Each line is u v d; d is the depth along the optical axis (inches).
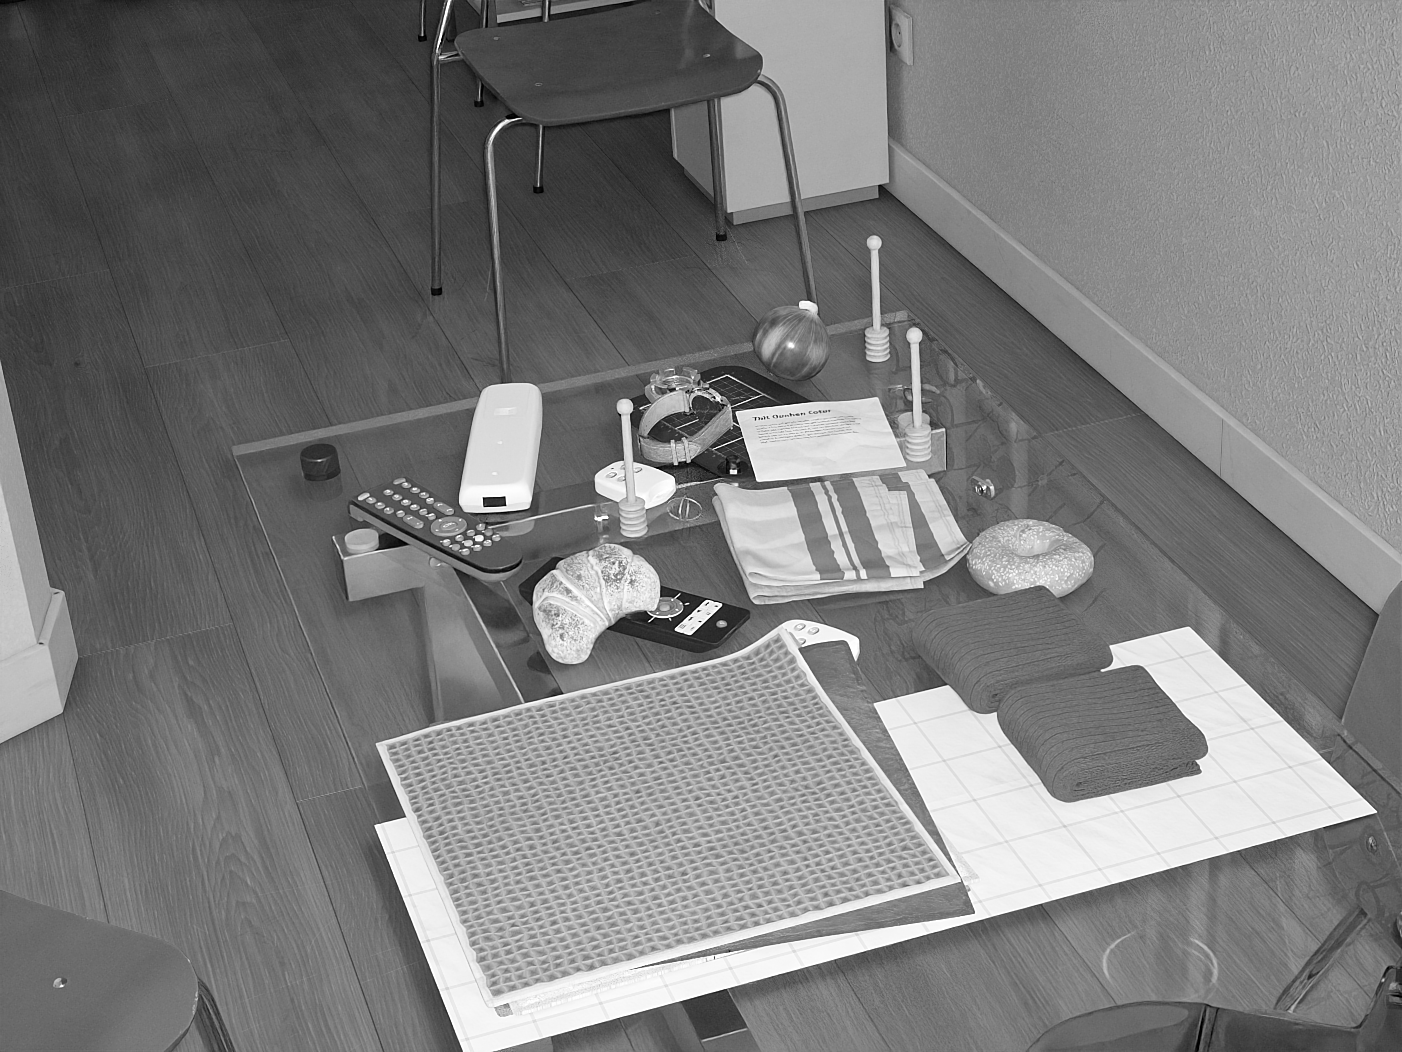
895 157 171.57
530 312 160.22
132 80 205.74
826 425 79.49
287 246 172.43
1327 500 125.06
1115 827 60.24
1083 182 145.30
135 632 128.37
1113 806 60.98
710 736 64.08
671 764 63.09
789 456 77.80
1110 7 137.34
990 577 69.64
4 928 78.30
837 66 167.35
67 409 151.94
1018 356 150.18
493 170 143.71
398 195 179.51
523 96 142.37
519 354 154.80
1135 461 137.75
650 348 154.38
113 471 144.35
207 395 152.44
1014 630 65.70
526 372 152.48
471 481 75.96
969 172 161.22
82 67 209.52
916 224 168.92
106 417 150.64
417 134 190.32
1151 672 66.05
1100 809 60.91
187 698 122.55
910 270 162.29
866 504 74.34
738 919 57.49
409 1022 100.38
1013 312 155.68
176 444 146.88
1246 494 132.86
